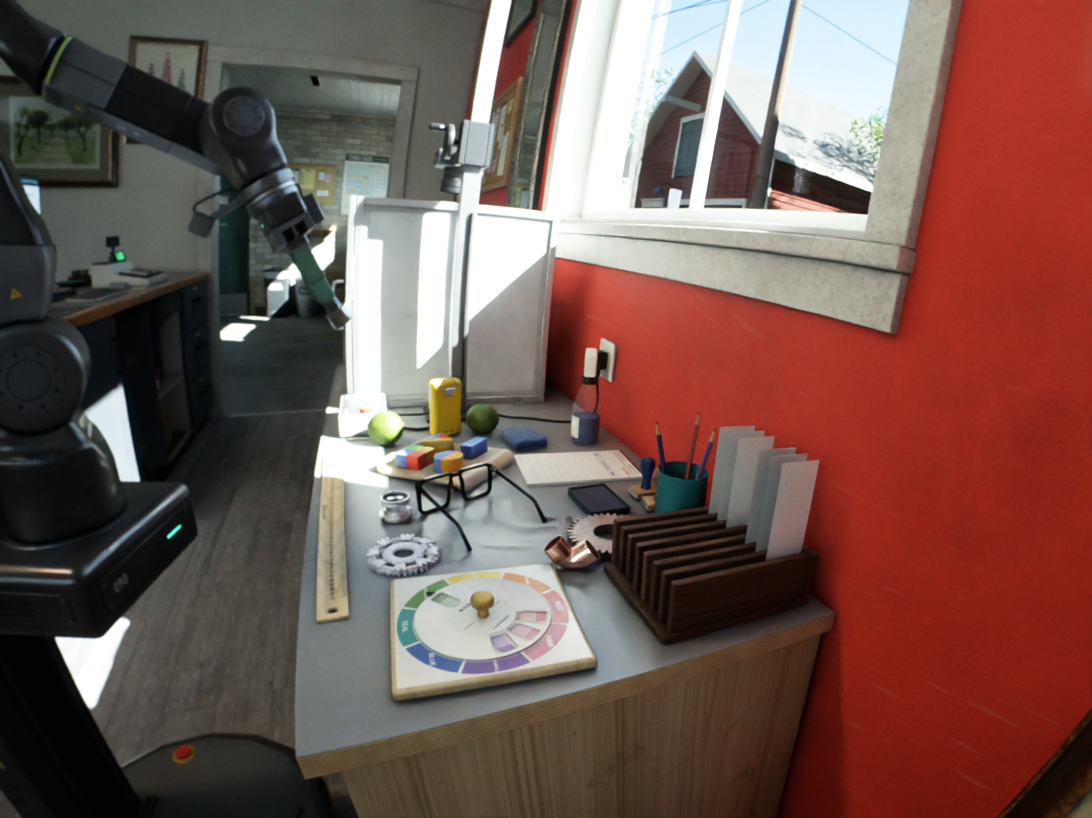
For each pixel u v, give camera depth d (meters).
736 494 0.733
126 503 0.453
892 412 0.643
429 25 2.577
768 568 0.667
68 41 0.254
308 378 3.650
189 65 1.799
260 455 2.351
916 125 0.550
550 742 0.519
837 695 0.755
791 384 0.770
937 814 0.634
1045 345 0.496
